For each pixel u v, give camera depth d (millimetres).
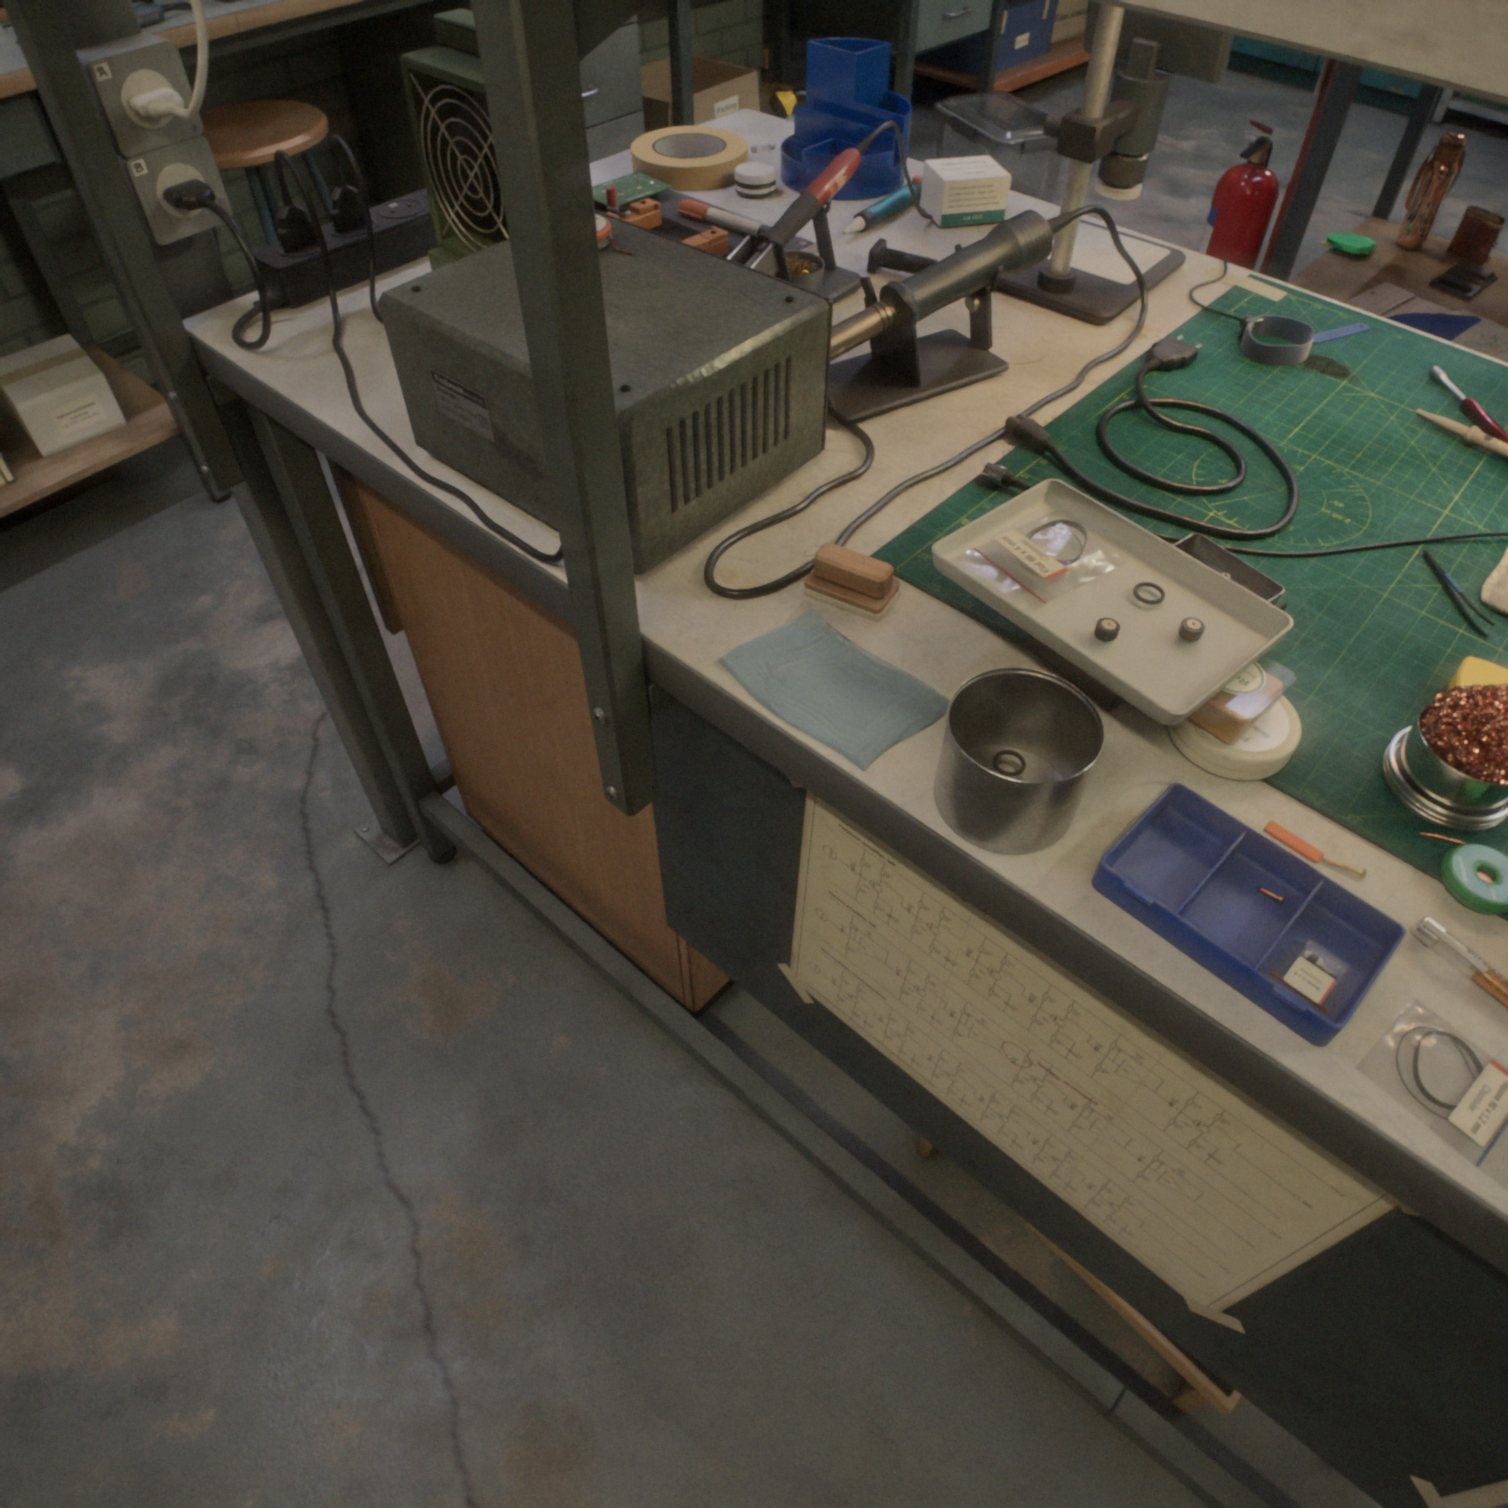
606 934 1383
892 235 1035
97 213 797
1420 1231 537
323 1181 1249
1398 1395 639
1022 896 523
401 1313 1153
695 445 637
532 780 1234
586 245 449
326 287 944
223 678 1816
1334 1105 450
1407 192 3343
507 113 402
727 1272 1186
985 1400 1098
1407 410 822
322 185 2061
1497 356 2132
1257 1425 1078
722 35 3201
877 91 1105
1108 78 797
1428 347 894
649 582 679
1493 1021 474
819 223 907
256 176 1922
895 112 1107
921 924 716
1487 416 799
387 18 2179
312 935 1477
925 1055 829
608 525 557
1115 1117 685
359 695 1343
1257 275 987
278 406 850
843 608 660
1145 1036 610
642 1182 1253
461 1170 1261
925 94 3897
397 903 1513
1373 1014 477
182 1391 1094
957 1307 1161
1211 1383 1004
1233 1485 912
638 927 1274
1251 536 703
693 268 698
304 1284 1171
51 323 2243
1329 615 657
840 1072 1347
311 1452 1060
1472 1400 588
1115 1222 769
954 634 647
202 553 2047
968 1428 1081
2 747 1709
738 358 627
